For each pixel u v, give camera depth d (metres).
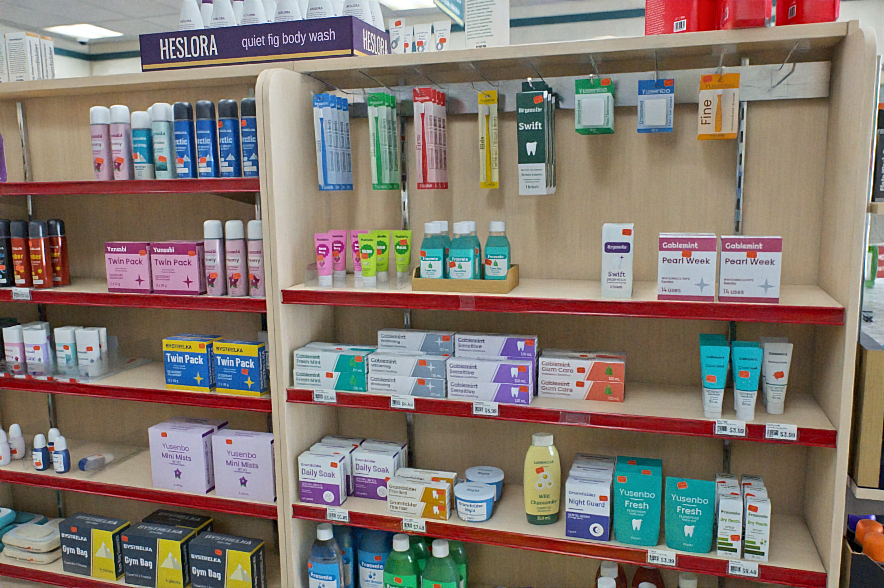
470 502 1.678
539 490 1.655
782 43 1.501
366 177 1.916
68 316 2.285
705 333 1.720
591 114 1.539
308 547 1.899
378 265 1.780
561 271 1.799
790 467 1.708
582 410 1.555
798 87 1.558
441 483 1.722
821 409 1.536
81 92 2.091
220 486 1.880
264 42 1.817
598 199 1.747
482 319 1.879
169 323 2.174
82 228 2.217
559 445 1.869
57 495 2.390
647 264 1.735
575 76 1.691
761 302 1.425
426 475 1.770
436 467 1.983
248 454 1.841
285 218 1.733
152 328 2.196
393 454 1.803
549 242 1.797
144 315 2.197
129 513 2.332
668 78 1.632
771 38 1.466
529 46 1.610
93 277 2.233
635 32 6.523
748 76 1.583
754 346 1.514
